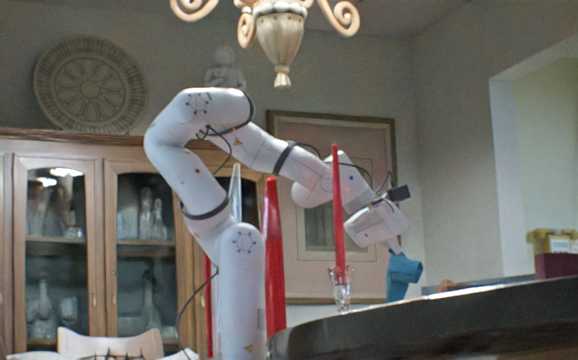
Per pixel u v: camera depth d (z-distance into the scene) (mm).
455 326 630
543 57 4998
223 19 5530
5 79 5091
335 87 5687
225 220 2725
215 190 2703
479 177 5301
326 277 5457
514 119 5277
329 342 708
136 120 5023
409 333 652
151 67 5356
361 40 5793
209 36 5494
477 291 625
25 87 5118
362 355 730
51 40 5204
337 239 2691
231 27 5545
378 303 5515
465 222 5386
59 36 5222
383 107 5764
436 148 5638
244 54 5542
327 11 3467
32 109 5111
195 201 2694
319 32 5715
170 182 2716
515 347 732
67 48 5048
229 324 2651
